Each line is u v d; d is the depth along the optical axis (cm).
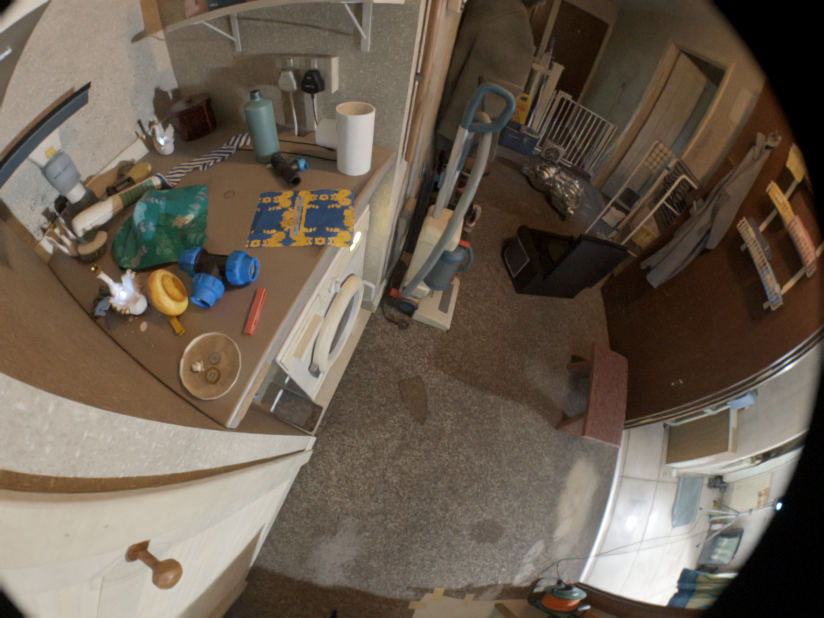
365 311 139.3
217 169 54.6
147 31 35.1
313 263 42.8
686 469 78.2
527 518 91.1
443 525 92.3
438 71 64.6
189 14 29.0
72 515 6.1
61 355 12.4
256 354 35.6
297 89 49.3
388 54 40.1
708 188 55.1
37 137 20.1
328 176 53.3
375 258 100.7
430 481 102.3
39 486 5.5
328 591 75.1
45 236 38.1
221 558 39.6
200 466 25.3
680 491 76.8
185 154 58.6
